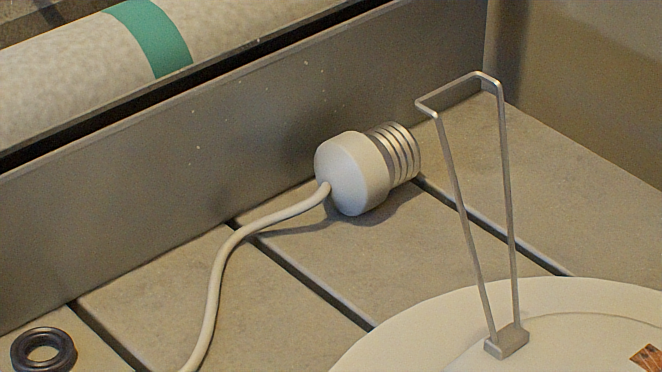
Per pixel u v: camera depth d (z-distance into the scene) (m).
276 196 0.538
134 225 0.491
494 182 0.545
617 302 0.470
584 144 0.973
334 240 0.515
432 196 0.539
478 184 0.544
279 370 0.457
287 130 0.524
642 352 0.412
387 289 0.492
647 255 0.506
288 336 0.471
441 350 0.451
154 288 0.492
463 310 0.468
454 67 0.580
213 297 0.481
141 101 0.473
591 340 0.417
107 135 0.459
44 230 0.461
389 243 0.513
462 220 0.391
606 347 0.414
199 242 0.514
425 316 0.465
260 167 0.524
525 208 0.531
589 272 0.499
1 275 0.457
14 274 0.461
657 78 0.890
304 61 0.512
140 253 0.500
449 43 0.569
